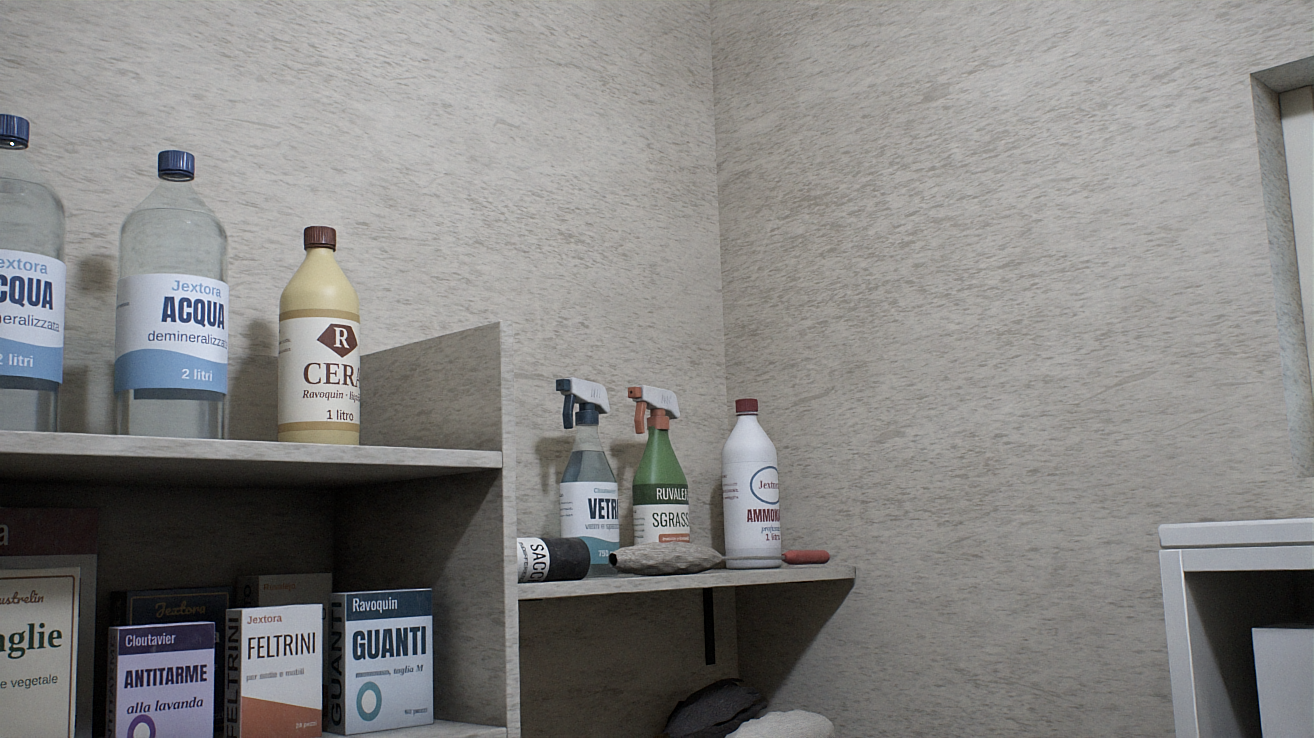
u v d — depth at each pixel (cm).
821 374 194.7
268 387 146.8
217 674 129.6
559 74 190.0
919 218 184.1
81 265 134.5
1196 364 153.6
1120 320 161.0
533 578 144.8
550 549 146.3
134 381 117.6
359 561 146.0
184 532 137.3
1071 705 161.6
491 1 181.9
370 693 124.8
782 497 198.3
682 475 179.0
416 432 139.8
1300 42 148.0
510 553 127.5
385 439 144.1
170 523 136.3
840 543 189.6
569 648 176.9
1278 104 158.7
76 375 131.1
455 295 170.3
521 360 177.3
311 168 156.6
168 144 143.4
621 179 196.9
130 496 133.6
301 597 138.2
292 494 147.3
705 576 161.9
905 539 181.4
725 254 211.2
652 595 190.1
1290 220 156.1
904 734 178.9
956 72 181.5
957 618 174.4
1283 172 156.6
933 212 182.4
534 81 186.1
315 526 148.9
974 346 175.9
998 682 169.1
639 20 204.8
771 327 202.7
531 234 181.7
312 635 122.7
